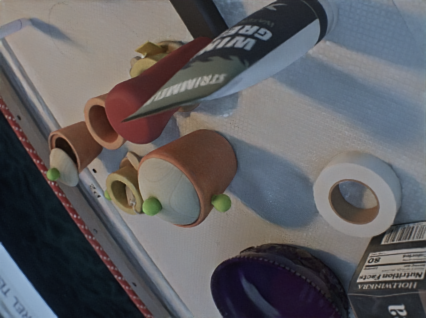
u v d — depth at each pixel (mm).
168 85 191
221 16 318
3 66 588
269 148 365
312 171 350
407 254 281
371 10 256
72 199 618
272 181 381
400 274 268
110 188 476
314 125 327
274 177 378
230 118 374
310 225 380
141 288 631
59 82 502
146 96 247
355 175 304
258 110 352
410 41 251
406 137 285
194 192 341
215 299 441
